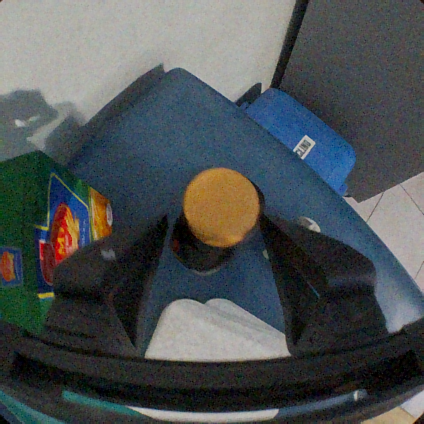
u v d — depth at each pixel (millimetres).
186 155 259
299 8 443
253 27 396
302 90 642
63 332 61
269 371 55
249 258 239
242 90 605
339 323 63
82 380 57
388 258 243
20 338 57
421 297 235
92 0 155
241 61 477
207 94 278
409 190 982
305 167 267
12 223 114
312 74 564
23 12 111
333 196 260
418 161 477
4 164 122
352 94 513
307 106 681
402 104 410
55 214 138
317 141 570
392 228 946
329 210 249
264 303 231
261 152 260
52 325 62
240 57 460
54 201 138
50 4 126
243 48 438
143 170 256
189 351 217
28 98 185
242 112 282
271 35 471
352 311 66
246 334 220
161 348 218
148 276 115
